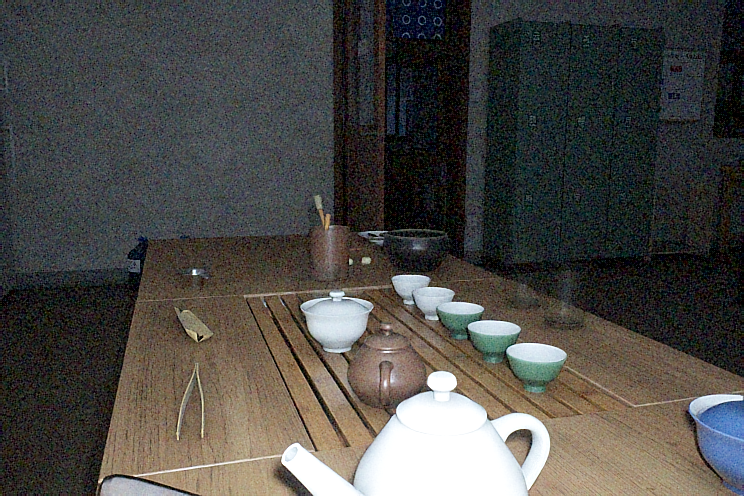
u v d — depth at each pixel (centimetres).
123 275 431.4
